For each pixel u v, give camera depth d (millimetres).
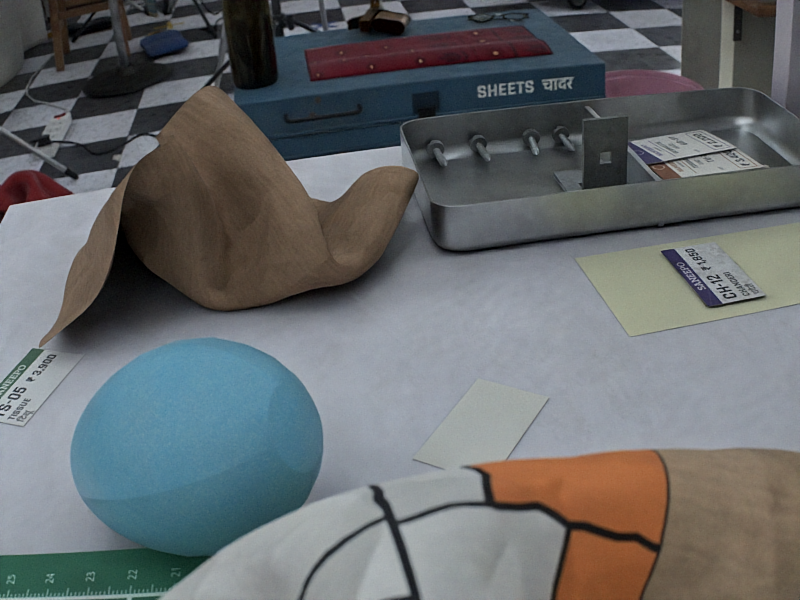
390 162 476
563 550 135
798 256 363
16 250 427
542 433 285
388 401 306
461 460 277
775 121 458
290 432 222
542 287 359
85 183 2357
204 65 3198
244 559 139
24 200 2113
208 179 367
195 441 213
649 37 3101
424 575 117
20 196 2102
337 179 463
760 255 366
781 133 454
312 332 345
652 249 377
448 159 468
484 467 142
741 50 1647
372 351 331
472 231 379
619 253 377
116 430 220
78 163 2491
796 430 273
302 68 1603
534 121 470
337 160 484
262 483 218
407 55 1573
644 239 386
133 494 217
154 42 3436
